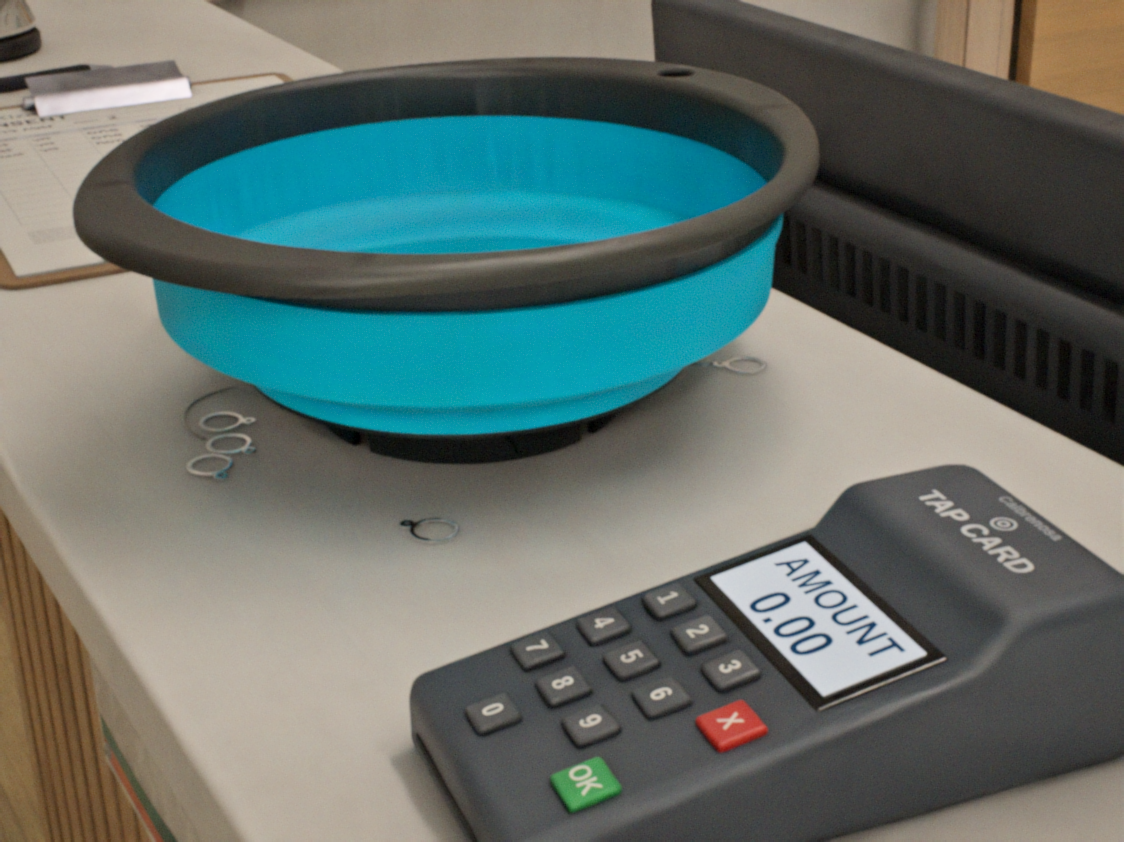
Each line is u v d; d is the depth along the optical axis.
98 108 1.036
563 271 0.513
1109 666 0.429
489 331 0.528
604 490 0.590
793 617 0.442
